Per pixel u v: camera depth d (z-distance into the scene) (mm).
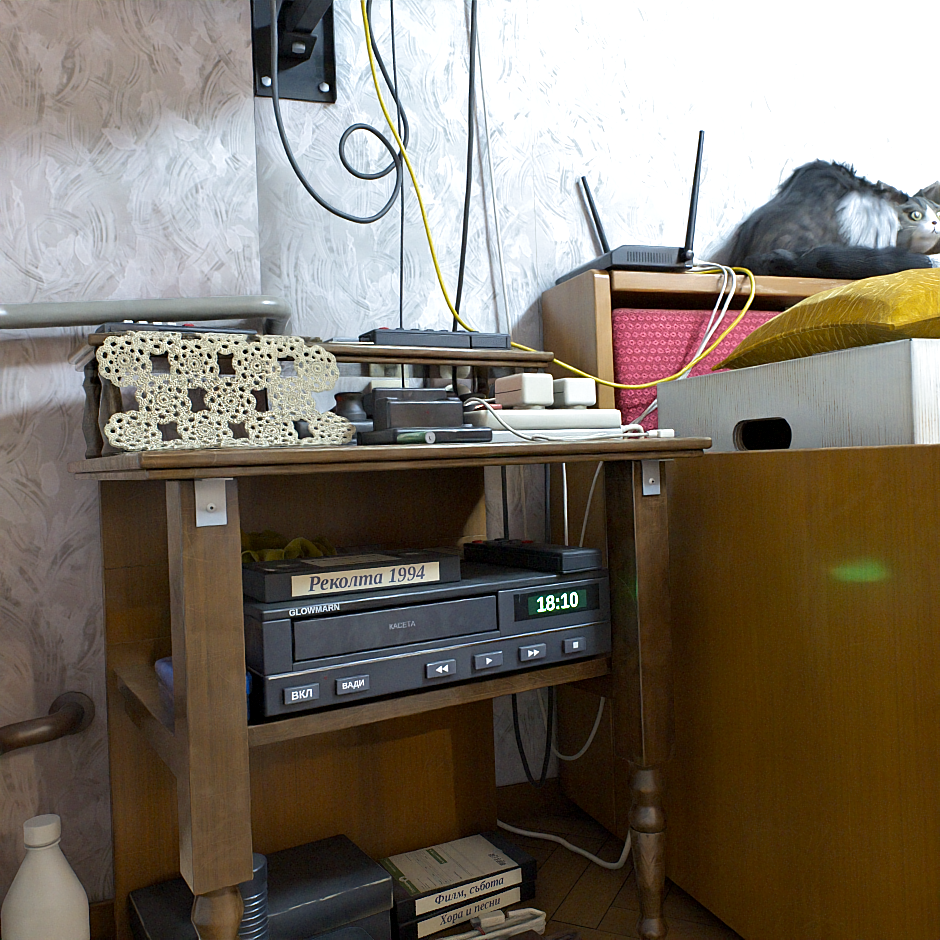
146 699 786
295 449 634
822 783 770
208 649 631
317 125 1202
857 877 734
